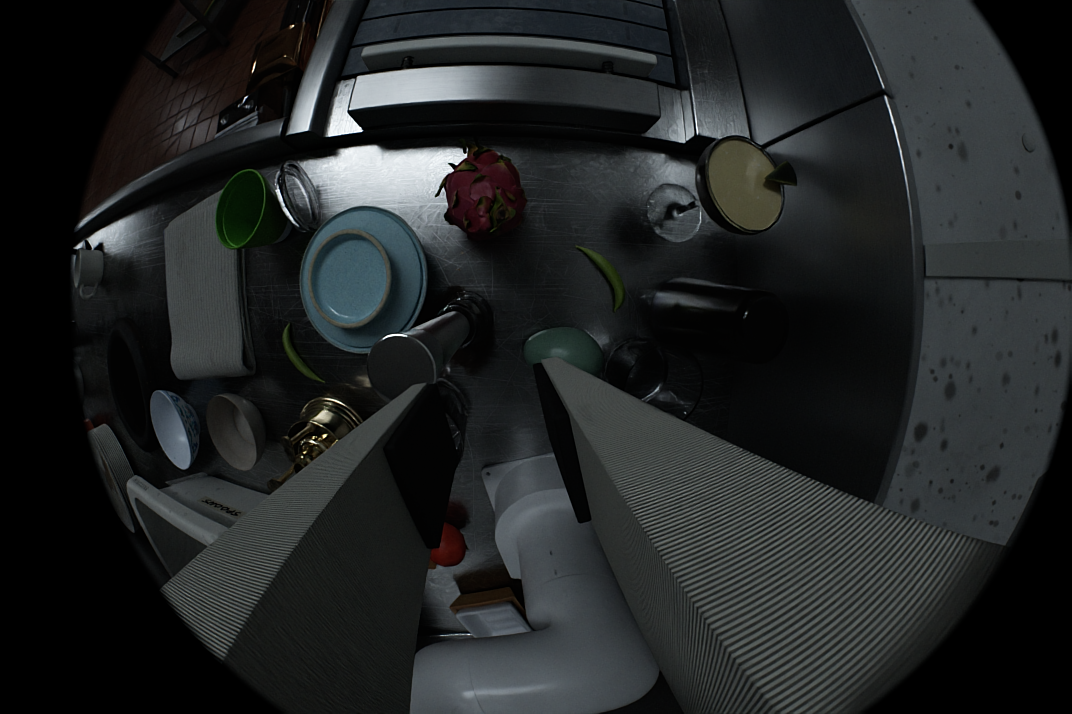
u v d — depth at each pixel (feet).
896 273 0.623
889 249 0.641
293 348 1.022
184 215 0.823
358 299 0.889
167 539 0.426
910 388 0.577
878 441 0.638
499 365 1.198
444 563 1.002
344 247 0.872
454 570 1.191
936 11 0.242
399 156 1.090
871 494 0.614
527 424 1.225
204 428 0.917
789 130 0.974
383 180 1.085
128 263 0.716
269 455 1.013
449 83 0.911
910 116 0.519
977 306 0.403
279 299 1.018
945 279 0.506
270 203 0.786
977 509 0.269
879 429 0.643
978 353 0.393
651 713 0.704
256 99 1.720
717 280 1.344
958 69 0.284
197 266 0.862
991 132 0.261
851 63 0.618
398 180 1.096
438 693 0.312
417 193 1.113
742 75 1.160
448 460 0.202
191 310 0.860
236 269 0.916
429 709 0.263
